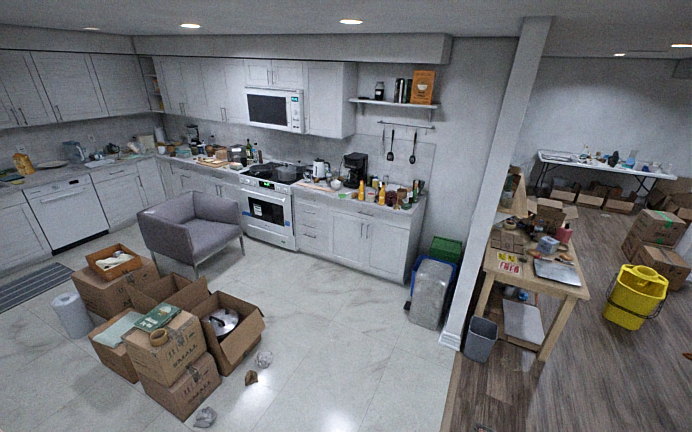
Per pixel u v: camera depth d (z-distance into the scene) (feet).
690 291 10.732
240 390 6.989
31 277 10.255
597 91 16.752
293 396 6.903
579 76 16.841
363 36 8.295
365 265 10.651
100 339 6.855
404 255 9.728
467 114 9.019
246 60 10.500
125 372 6.879
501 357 8.018
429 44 7.656
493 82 8.401
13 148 10.912
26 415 6.360
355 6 4.494
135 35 12.233
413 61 7.981
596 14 4.444
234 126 13.399
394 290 10.273
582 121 17.574
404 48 7.953
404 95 8.987
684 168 16.409
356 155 10.433
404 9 4.592
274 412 6.575
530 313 9.347
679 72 14.673
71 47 10.795
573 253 8.151
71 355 7.661
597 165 16.232
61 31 10.464
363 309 9.428
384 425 6.410
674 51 10.666
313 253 11.931
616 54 13.386
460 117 9.138
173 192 14.290
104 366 7.419
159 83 12.953
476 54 8.319
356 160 10.017
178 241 9.327
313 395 6.939
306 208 10.831
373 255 10.340
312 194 10.443
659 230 11.454
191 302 7.997
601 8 4.021
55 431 6.108
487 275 7.652
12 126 10.043
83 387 6.934
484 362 7.802
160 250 9.978
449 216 10.569
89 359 7.576
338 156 11.594
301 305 9.497
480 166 9.442
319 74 9.515
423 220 11.088
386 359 7.851
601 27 5.688
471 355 7.833
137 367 6.149
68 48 10.729
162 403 6.466
